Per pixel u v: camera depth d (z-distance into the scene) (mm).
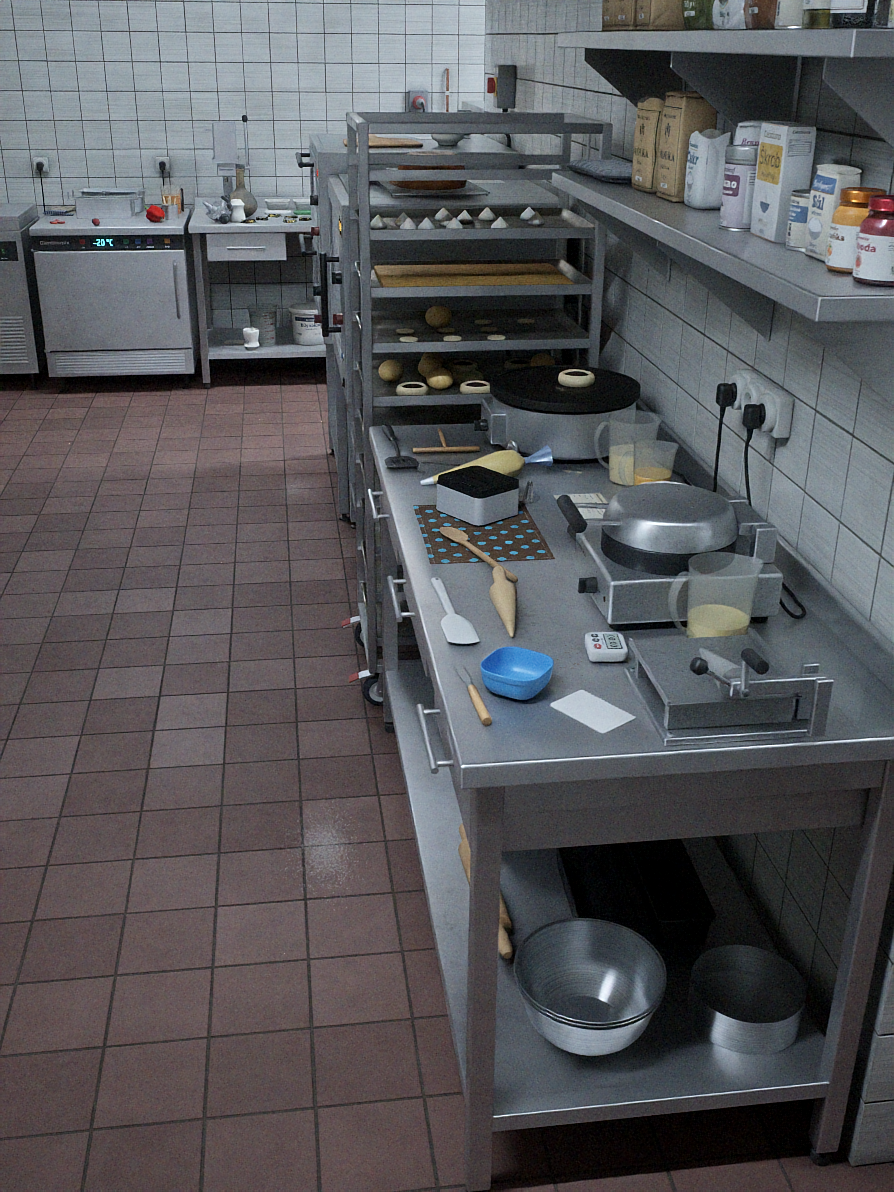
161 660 3848
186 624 4084
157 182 6974
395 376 3393
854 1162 2134
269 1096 2270
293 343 6954
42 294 6423
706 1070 2075
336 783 3223
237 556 4621
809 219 1766
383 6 6759
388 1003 2491
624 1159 2149
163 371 6682
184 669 3794
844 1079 2053
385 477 2772
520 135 4529
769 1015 2177
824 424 2104
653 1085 2045
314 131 6975
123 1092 2275
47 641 3961
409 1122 2219
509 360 3567
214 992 2515
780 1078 2061
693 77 2120
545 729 1768
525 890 2509
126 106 6791
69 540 4752
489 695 1857
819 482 2135
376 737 3436
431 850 2630
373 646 3477
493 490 2480
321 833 3020
